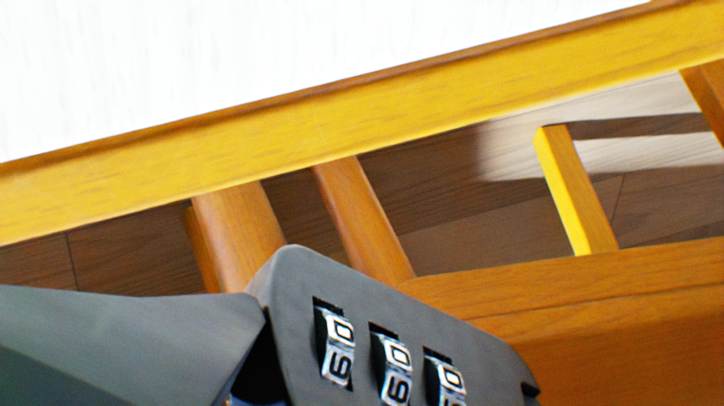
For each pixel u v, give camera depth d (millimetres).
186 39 197
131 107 203
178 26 194
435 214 1602
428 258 1667
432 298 941
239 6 195
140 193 219
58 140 203
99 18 189
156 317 108
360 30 207
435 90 224
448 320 168
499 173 1583
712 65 1209
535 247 1727
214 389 91
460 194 1589
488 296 953
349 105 220
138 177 216
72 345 84
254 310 140
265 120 216
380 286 164
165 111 206
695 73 1214
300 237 1549
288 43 204
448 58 220
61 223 218
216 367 99
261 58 205
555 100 238
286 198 1487
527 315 940
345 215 994
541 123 1538
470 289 953
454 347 164
